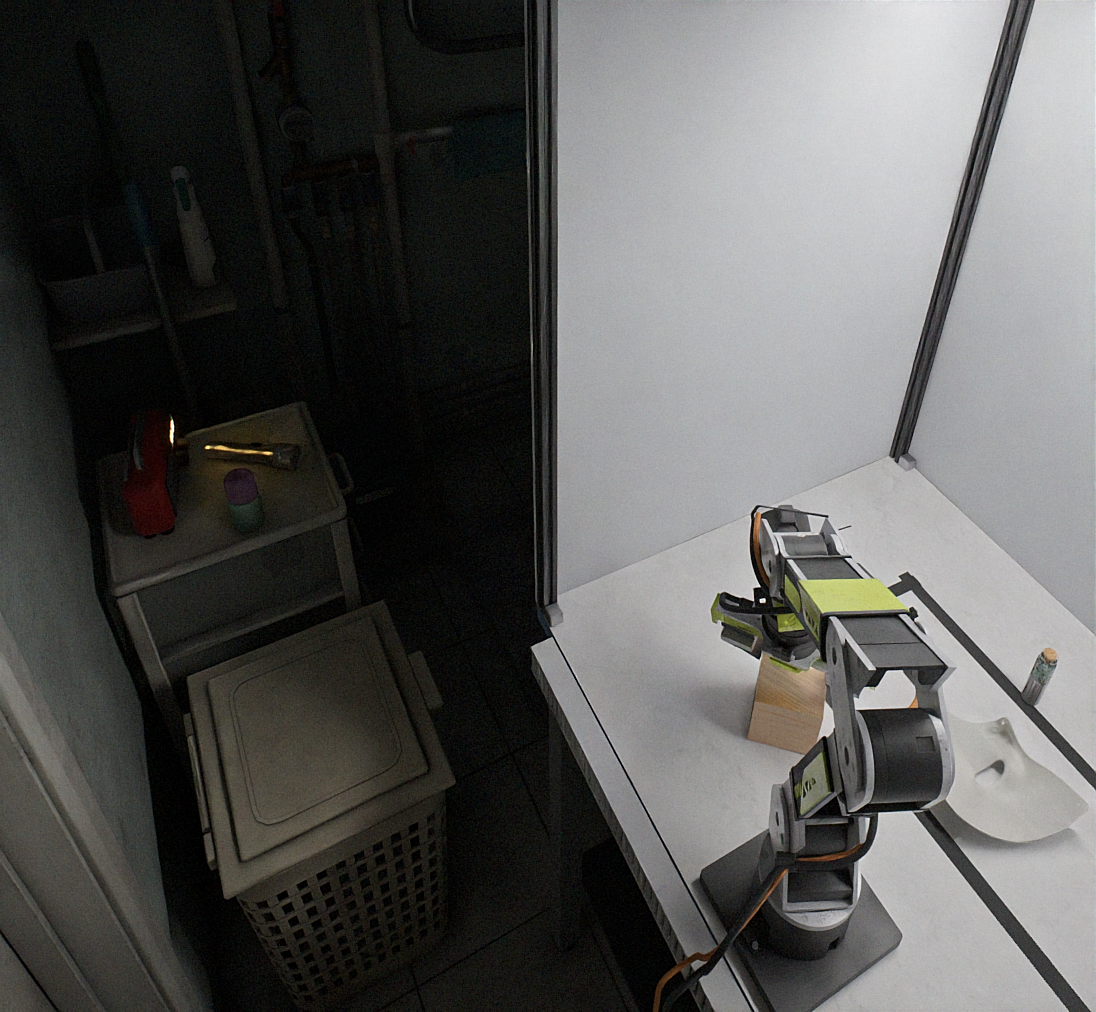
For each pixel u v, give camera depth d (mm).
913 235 1180
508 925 1665
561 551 1136
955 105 1093
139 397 2147
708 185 955
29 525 1068
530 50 768
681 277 1003
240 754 1340
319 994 1488
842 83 980
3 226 1430
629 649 1118
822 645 688
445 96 2170
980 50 1067
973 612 1195
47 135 1781
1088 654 1153
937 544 1288
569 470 1068
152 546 1436
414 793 1322
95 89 1756
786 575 806
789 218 1044
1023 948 874
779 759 1014
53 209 1851
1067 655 1149
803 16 907
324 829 1273
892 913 892
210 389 2232
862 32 958
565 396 1004
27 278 1527
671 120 888
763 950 846
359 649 1496
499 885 1719
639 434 1100
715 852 929
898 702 1081
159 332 2012
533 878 1732
